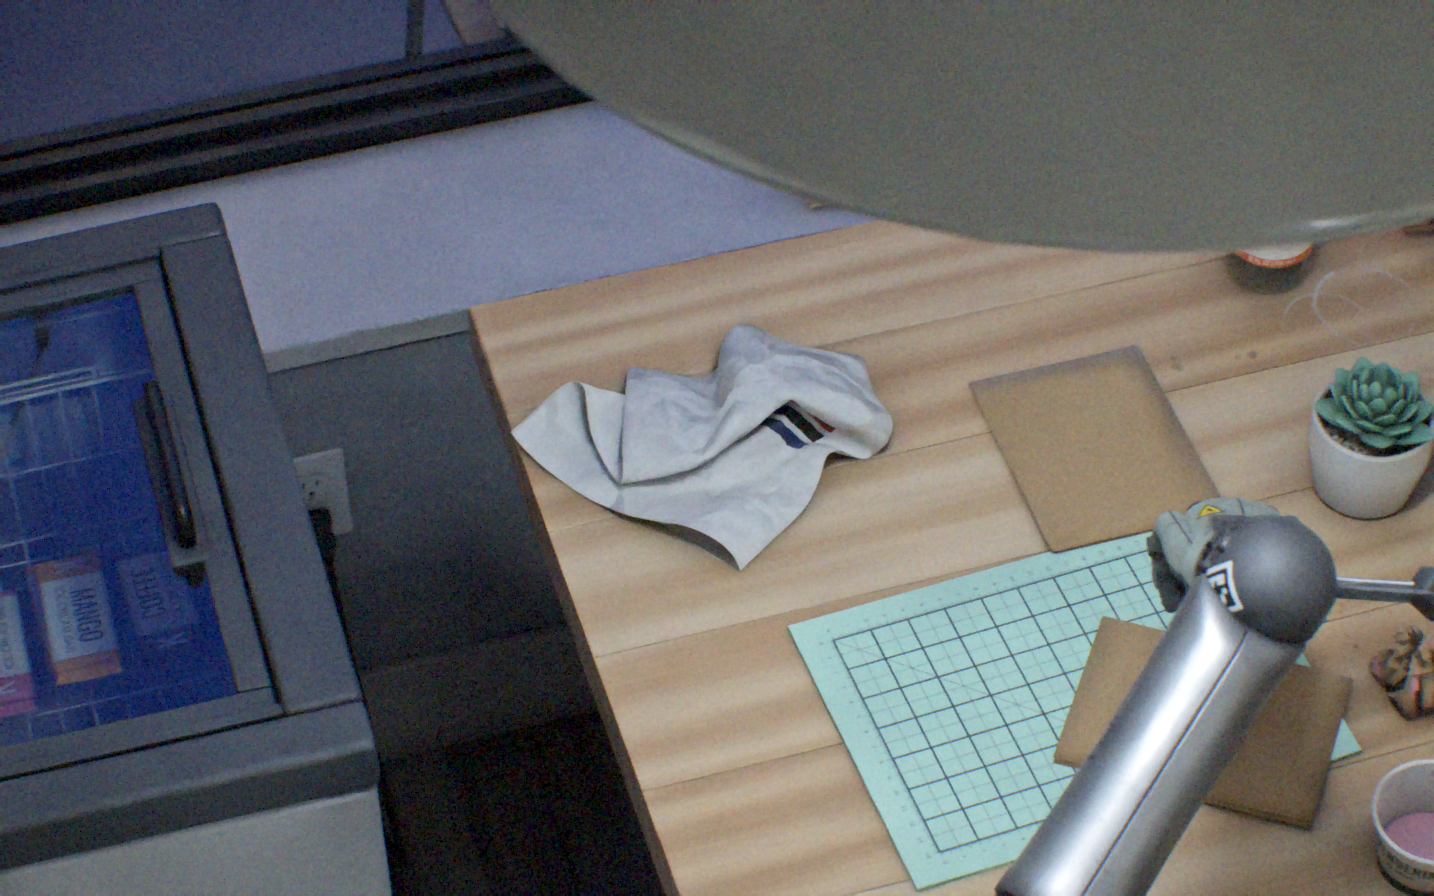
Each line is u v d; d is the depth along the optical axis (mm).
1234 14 1129
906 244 2370
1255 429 2245
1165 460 2219
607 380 2277
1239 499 1942
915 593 2141
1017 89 1150
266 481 2486
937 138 1170
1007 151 1166
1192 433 2242
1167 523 1928
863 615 2128
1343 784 2036
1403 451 2158
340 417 3038
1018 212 1183
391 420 3060
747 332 2249
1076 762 2042
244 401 2544
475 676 3339
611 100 1236
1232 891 1981
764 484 2203
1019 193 1177
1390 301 2330
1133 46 1134
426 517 3167
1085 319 2317
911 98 1163
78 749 2310
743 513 2168
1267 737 2055
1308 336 2306
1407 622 2126
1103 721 2065
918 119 1167
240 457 2503
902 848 2001
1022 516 2191
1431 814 2010
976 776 2039
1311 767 2039
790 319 2317
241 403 2542
